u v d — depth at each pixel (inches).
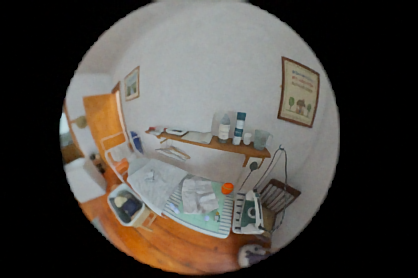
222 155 25.38
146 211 16.76
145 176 20.29
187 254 10.22
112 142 54.57
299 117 11.30
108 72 32.23
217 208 13.33
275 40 6.11
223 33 10.53
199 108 22.27
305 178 10.54
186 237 18.32
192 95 21.45
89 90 22.81
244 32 8.48
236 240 15.10
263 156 13.94
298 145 13.54
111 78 39.28
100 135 40.58
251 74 13.68
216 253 10.57
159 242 13.34
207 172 31.16
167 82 22.41
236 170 25.60
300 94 9.17
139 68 23.90
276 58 8.80
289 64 7.59
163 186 18.29
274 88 12.56
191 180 19.86
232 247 12.16
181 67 18.86
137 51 20.22
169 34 13.96
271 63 10.13
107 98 41.64
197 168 32.35
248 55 11.68
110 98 44.73
